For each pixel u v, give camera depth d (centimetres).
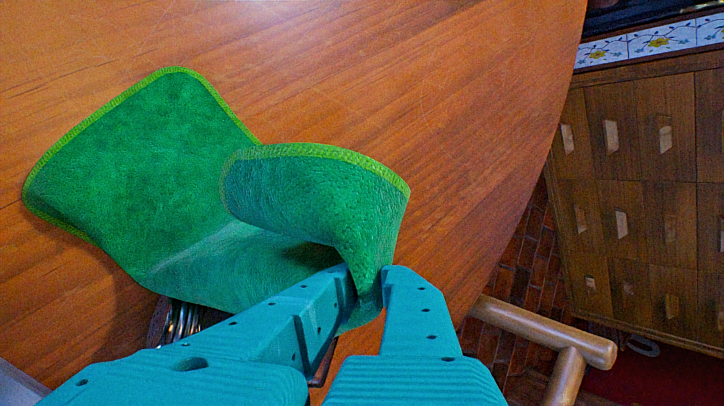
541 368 222.8
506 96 42.2
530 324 41.9
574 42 50.8
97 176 19.1
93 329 20.5
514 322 42.8
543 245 208.4
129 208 20.1
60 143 18.6
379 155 31.8
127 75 20.3
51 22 18.1
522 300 201.4
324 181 10.2
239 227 19.9
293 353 8.0
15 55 17.5
